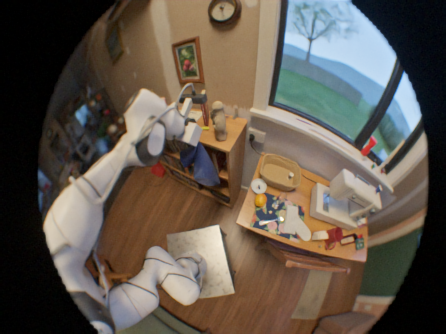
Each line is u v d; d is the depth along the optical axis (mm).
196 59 458
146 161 214
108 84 810
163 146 245
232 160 660
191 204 1371
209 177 561
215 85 576
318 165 670
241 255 1080
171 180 1543
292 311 677
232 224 1255
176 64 498
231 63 441
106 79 722
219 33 320
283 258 386
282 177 689
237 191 1240
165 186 1494
